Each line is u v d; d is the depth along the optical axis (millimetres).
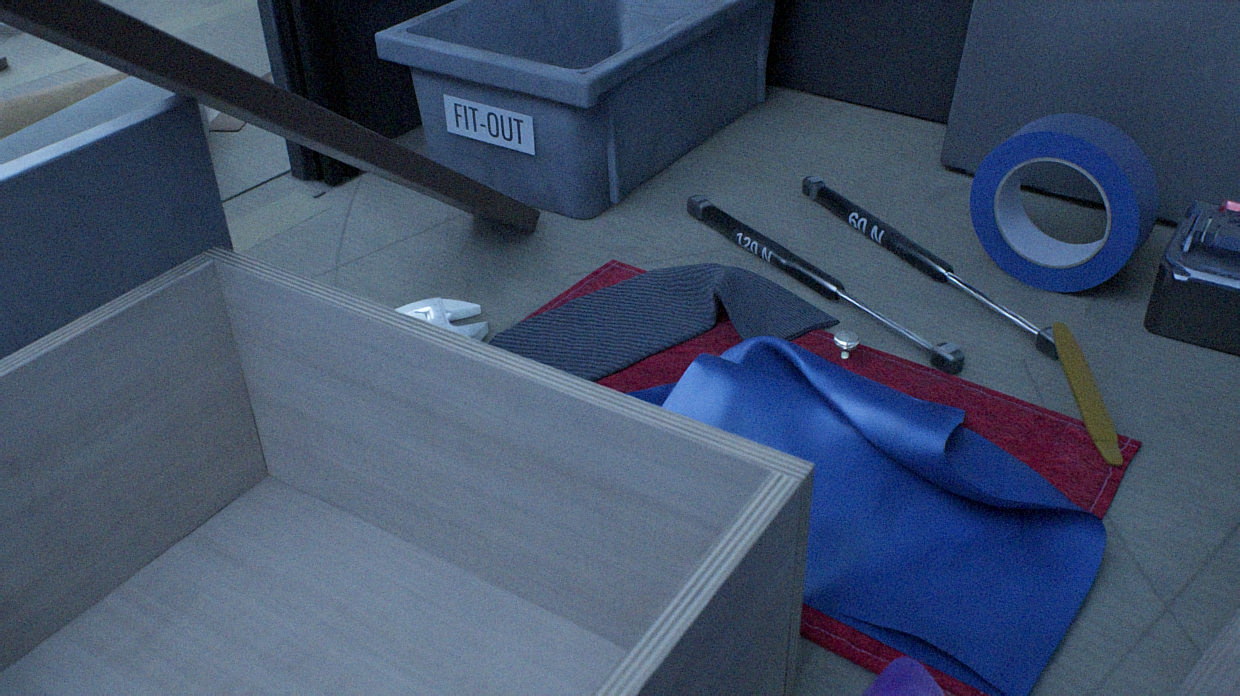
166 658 544
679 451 454
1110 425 669
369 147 647
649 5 1141
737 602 402
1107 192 752
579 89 824
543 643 546
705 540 471
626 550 504
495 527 552
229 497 632
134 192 539
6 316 503
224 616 565
